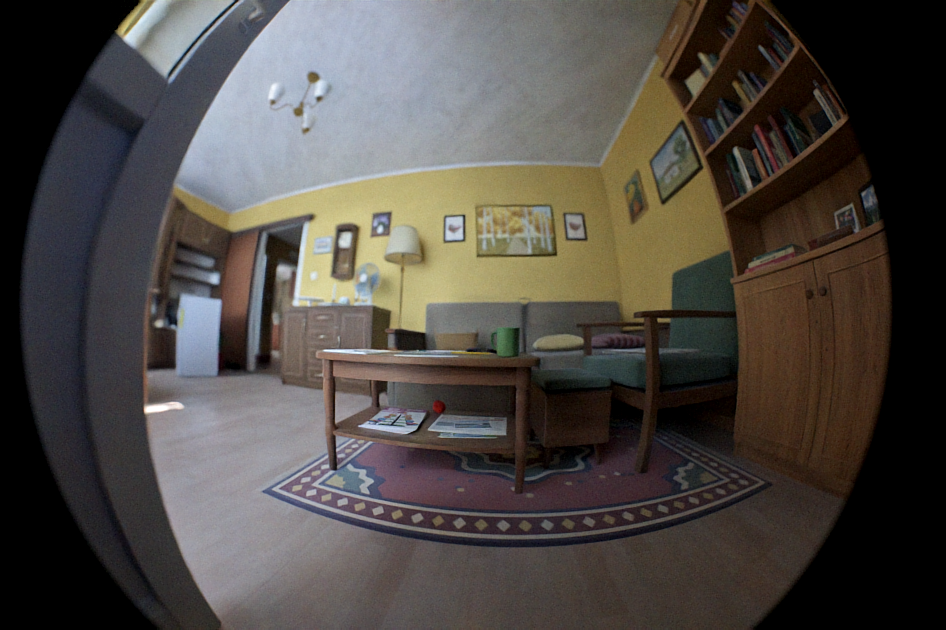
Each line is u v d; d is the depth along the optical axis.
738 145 0.635
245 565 0.297
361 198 2.903
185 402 1.186
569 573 0.368
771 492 0.326
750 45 0.294
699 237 1.180
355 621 0.249
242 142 1.963
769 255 0.563
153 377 1.520
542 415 0.939
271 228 3.038
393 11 1.027
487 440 0.817
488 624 0.264
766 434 0.477
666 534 0.398
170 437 0.703
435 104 1.885
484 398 1.512
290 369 2.288
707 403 1.084
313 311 2.321
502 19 1.095
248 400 1.570
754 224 0.711
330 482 0.736
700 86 0.696
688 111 0.805
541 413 0.957
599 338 1.792
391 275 2.707
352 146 2.360
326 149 2.352
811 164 0.280
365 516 0.582
